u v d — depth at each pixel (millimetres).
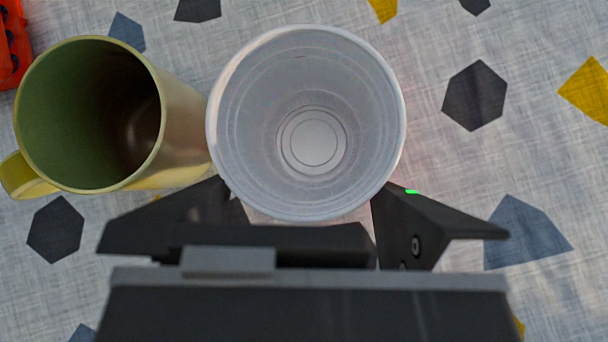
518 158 286
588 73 284
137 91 290
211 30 305
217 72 304
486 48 290
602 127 282
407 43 294
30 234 311
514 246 284
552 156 284
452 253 287
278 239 98
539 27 287
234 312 89
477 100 289
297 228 100
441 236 108
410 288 96
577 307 280
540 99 286
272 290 93
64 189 197
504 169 286
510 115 287
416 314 91
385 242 169
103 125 275
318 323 89
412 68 293
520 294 283
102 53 219
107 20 311
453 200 288
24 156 199
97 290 305
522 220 284
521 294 283
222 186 177
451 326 90
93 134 264
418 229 128
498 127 287
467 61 290
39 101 213
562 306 281
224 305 90
